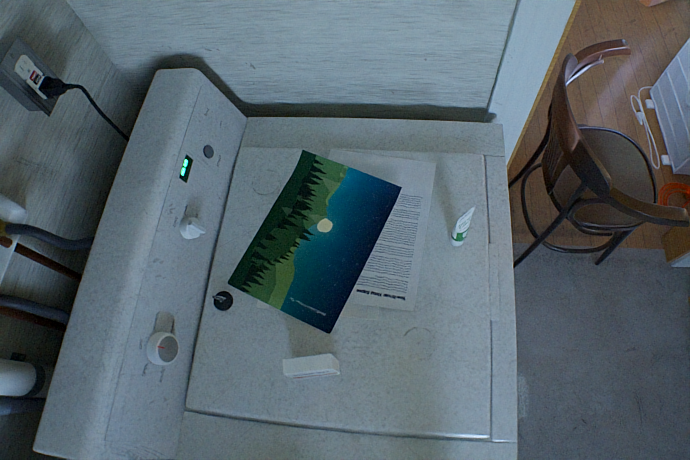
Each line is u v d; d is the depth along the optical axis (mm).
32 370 608
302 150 822
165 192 687
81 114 774
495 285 704
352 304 707
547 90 2015
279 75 863
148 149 705
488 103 880
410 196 781
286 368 580
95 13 729
